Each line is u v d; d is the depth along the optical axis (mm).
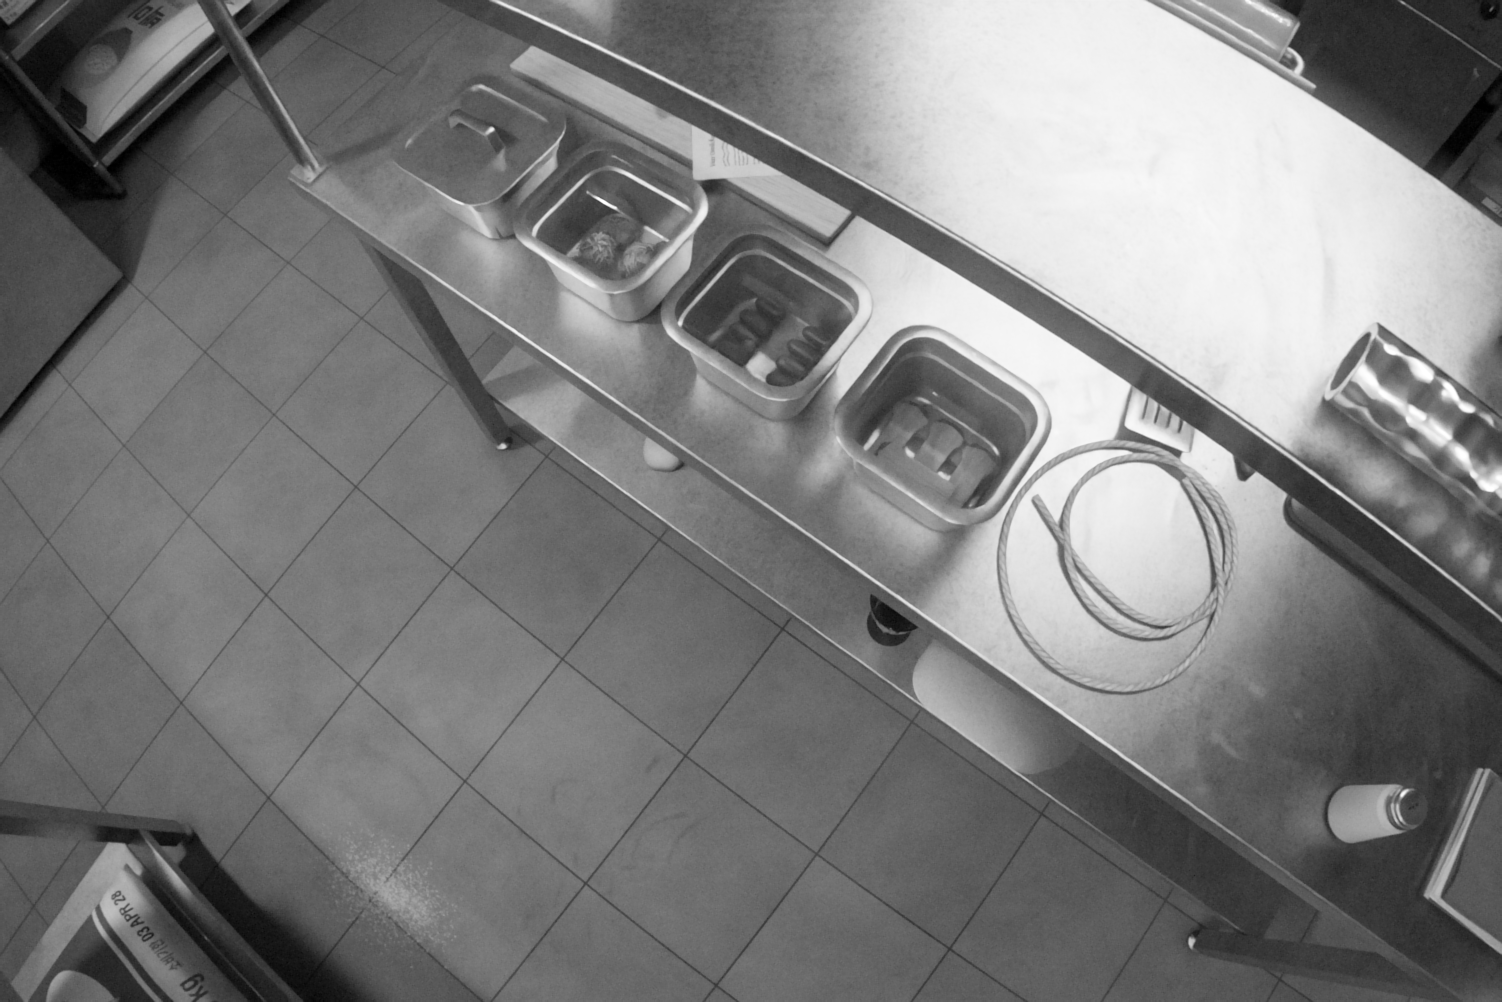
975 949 1565
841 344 865
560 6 536
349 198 1077
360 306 2060
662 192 967
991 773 1670
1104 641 863
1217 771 815
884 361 857
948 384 907
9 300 1822
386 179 1083
